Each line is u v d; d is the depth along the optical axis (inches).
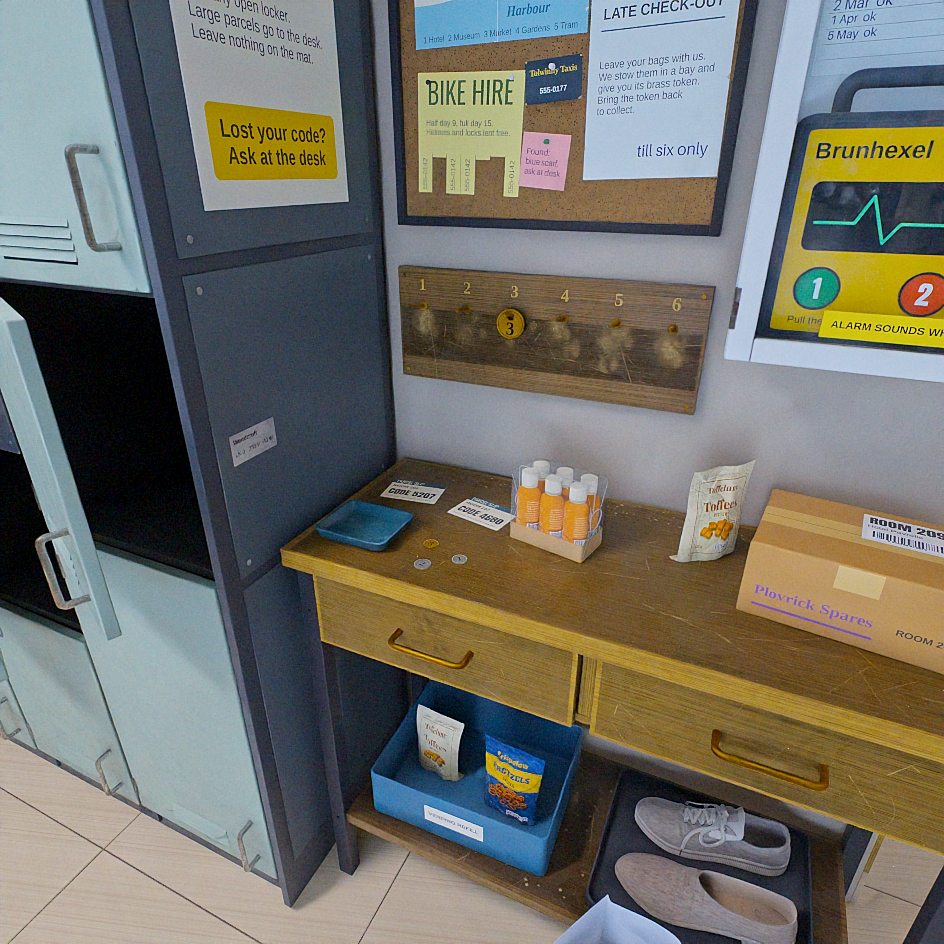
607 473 44.61
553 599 34.10
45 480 31.88
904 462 36.37
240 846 45.32
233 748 42.86
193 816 49.97
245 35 30.07
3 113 28.46
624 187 36.40
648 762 53.79
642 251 37.81
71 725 53.31
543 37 35.11
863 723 26.91
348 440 44.55
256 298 33.99
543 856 43.76
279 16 31.73
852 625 30.24
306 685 45.43
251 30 30.33
